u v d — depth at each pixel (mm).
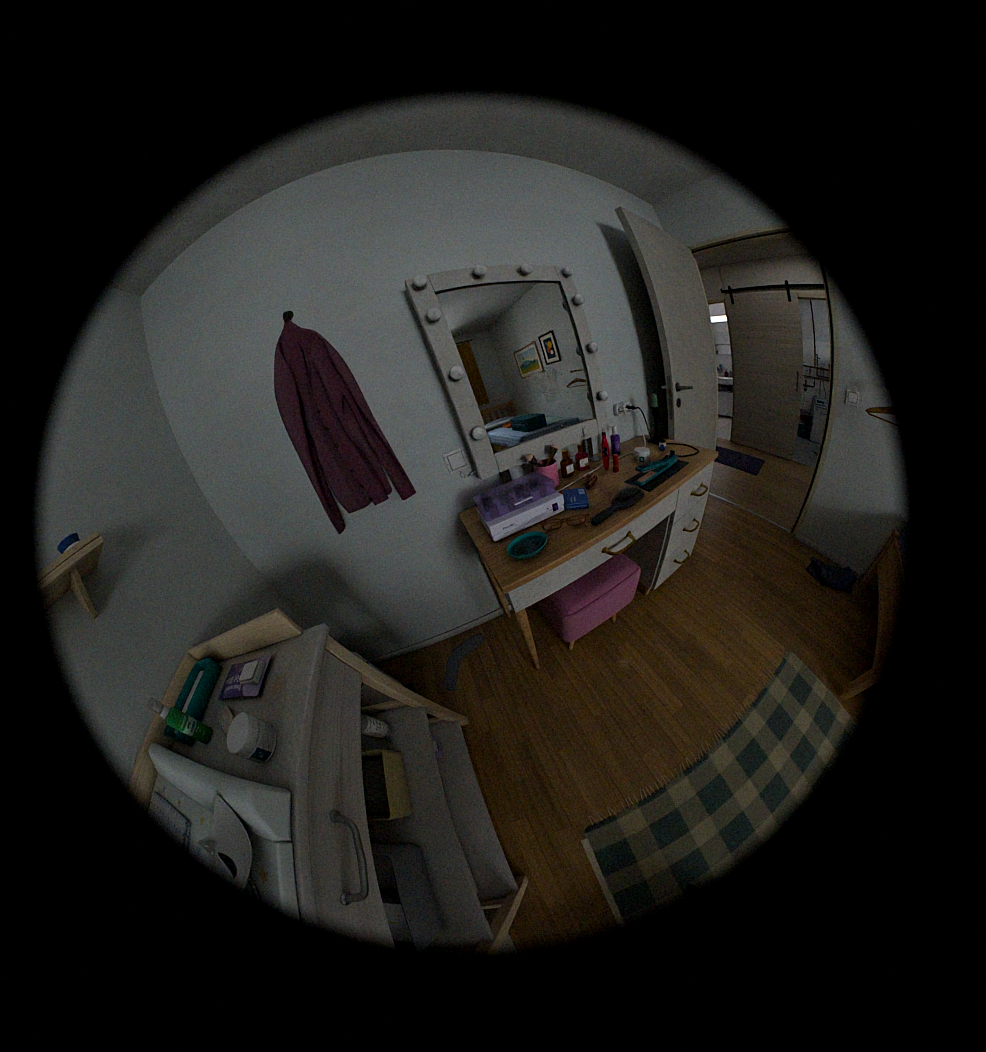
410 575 968
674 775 268
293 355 433
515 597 539
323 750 182
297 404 468
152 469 272
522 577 496
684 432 858
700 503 705
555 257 482
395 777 323
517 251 456
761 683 294
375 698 757
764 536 742
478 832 285
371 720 446
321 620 942
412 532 880
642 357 782
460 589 1087
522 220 369
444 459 780
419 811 260
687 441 899
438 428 733
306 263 306
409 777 350
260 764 109
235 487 570
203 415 407
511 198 295
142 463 228
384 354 568
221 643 281
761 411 1114
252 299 297
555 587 572
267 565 739
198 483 491
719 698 390
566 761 507
